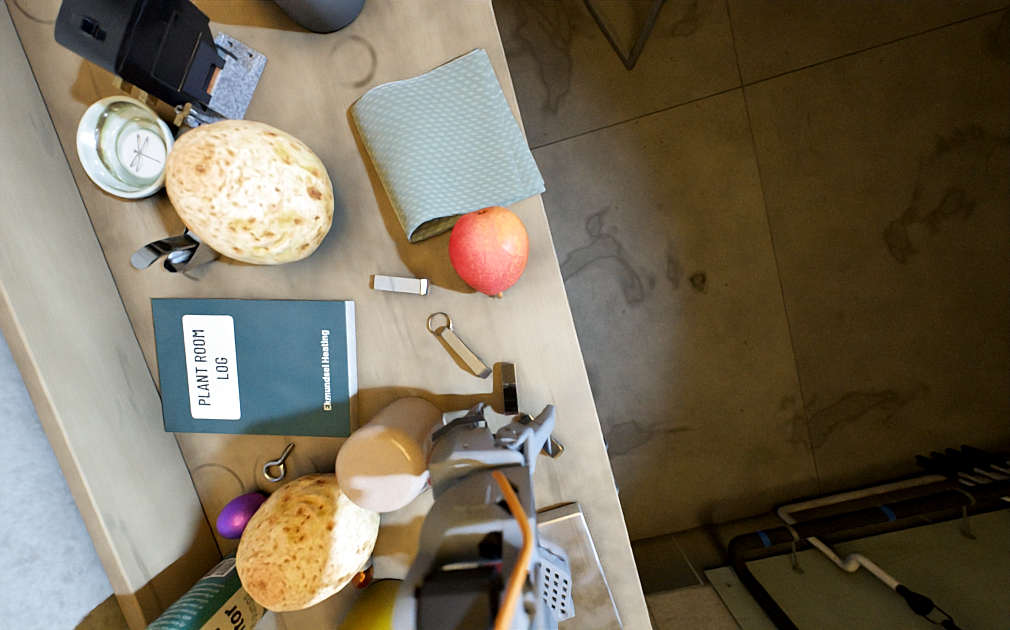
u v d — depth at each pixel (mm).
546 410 254
